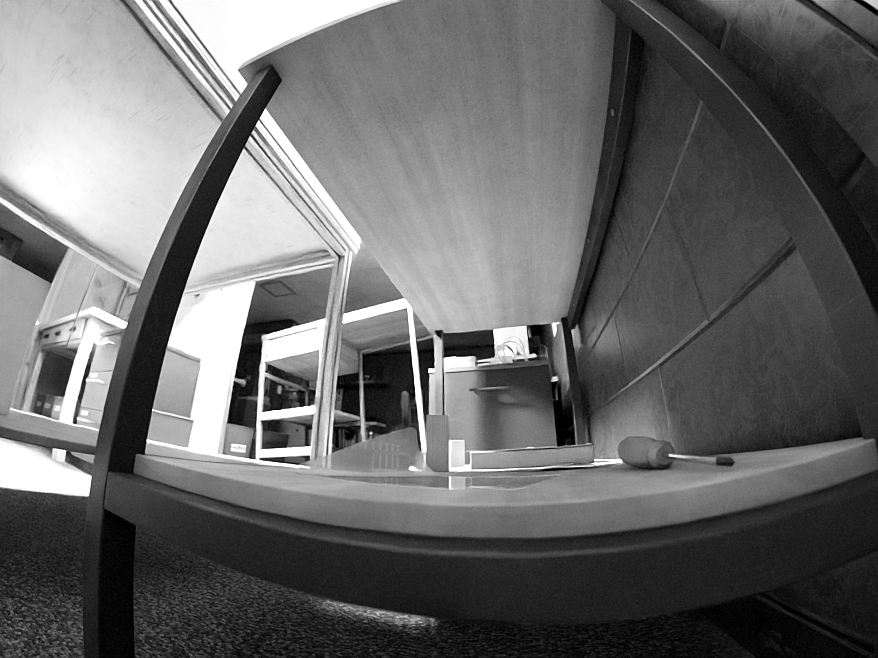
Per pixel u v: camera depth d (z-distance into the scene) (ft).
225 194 2.437
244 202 2.544
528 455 2.128
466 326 4.828
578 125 1.808
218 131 1.236
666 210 1.428
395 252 3.169
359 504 0.537
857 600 0.289
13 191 1.919
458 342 17.074
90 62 1.200
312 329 6.431
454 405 4.813
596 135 1.857
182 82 1.405
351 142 2.004
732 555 0.283
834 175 0.445
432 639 1.124
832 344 0.521
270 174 2.174
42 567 0.865
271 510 0.573
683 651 0.727
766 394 0.799
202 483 0.640
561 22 1.243
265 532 0.476
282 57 1.430
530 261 3.257
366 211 2.635
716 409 1.118
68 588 0.819
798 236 0.480
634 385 2.194
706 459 0.534
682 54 0.717
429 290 3.856
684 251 1.317
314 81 1.586
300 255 3.297
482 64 1.506
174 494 0.579
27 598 0.606
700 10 0.704
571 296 3.917
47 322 5.847
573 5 1.153
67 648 0.493
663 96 1.167
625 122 1.548
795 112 0.508
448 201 2.523
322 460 1.153
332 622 1.229
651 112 1.325
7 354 1.087
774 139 0.487
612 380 2.778
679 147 1.166
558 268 3.354
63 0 0.821
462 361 5.104
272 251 3.219
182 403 5.196
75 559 1.097
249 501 0.592
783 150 0.470
